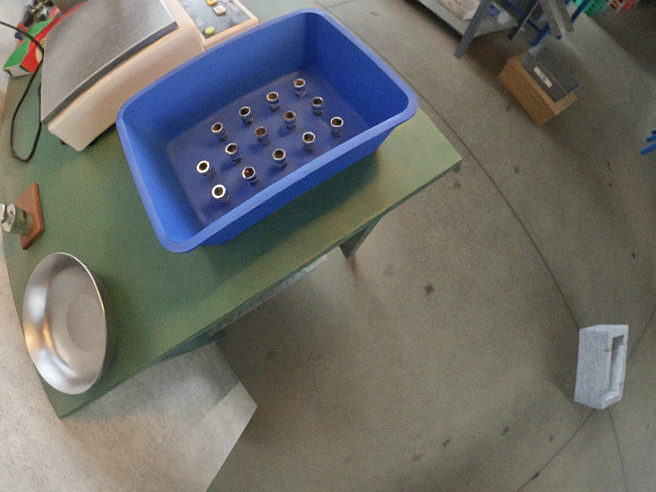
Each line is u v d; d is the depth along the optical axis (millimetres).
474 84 1331
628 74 1563
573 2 1763
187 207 300
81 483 205
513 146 1257
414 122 350
